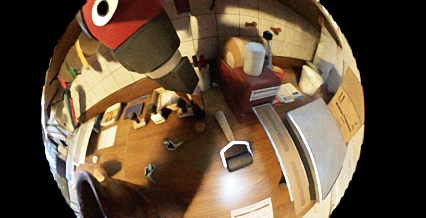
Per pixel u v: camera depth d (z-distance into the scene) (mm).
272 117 209
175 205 147
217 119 295
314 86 265
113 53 70
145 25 58
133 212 55
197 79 174
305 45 319
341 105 117
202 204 176
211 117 326
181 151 269
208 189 199
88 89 293
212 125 308
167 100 396
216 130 296
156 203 101
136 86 400
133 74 359
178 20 244
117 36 50
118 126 357
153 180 215
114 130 345
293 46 346
